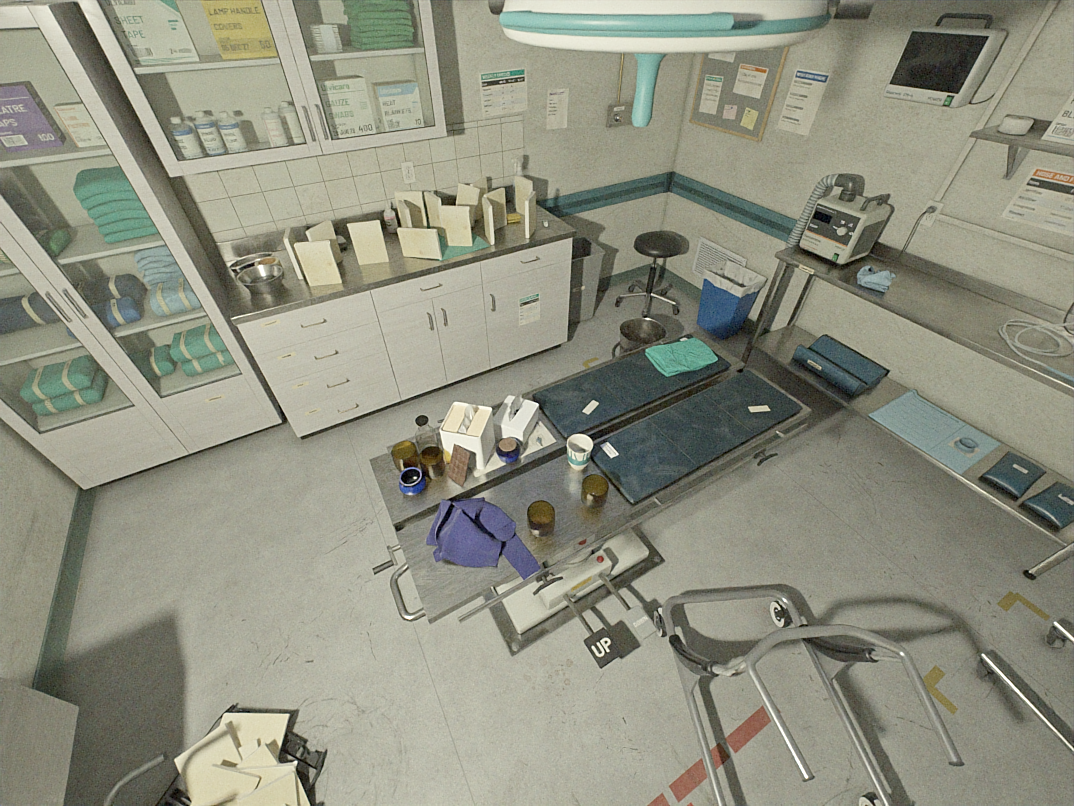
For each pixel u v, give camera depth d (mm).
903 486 2359
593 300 3439
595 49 604
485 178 2688
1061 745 1567
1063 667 1741
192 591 1999
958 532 2162
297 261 2177
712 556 2088
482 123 2609
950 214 2148
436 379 2782
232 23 1667
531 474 1421
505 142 2738
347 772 1535
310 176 2342
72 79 1484
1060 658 1764
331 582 2020
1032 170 1872
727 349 3239
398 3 1866
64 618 1900
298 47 1789
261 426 2570
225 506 2321
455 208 2334
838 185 2297
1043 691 1684
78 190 1648
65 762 1059
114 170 1663
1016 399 2165
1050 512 1915
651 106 819
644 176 3418
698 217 3454
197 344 2154
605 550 2037
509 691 1703
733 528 2192
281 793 1385
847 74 2319
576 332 3418
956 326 1949
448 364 2759
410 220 2370
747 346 2917
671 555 2094
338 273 2153
